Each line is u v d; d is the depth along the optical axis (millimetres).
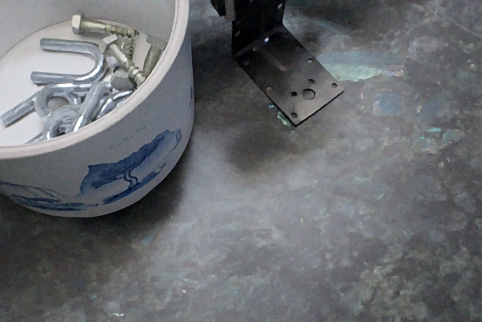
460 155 418
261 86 433
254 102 430
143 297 366
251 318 363
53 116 356
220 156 410
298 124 421
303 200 398
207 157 409
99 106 357
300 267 378
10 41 414
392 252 385
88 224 385
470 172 413
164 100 298
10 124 399
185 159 408
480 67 452
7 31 405
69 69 420
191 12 463
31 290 365
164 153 357
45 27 429
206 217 390
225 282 372
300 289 372
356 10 471
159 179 388
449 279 379
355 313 367
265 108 428
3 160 257
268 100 431
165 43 389
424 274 380
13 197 343
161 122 314
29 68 419
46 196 324
